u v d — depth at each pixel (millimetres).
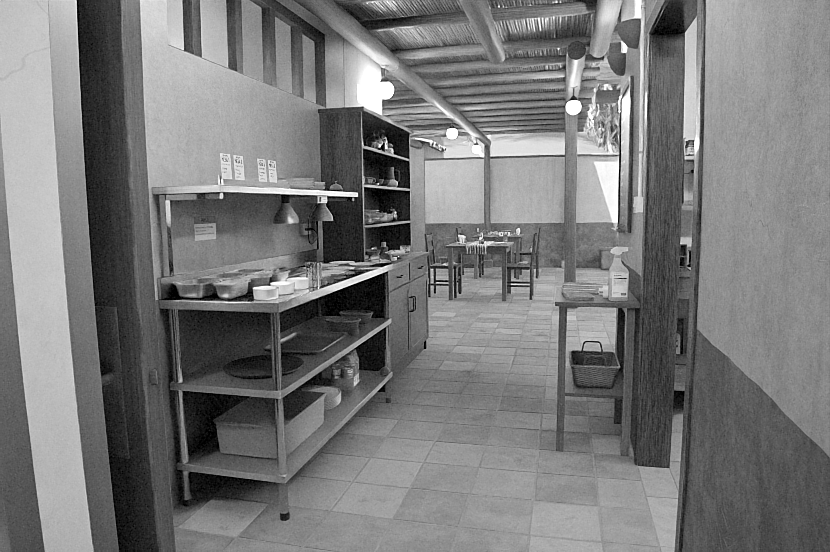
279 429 2347
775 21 1051
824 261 853
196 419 2655
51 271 647
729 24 1353
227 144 2875
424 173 12491
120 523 915
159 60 2361
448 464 2917
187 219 2575
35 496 623
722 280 1419
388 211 5068
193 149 2606
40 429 633
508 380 4313
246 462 2496
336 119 3931
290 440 2564
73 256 676
